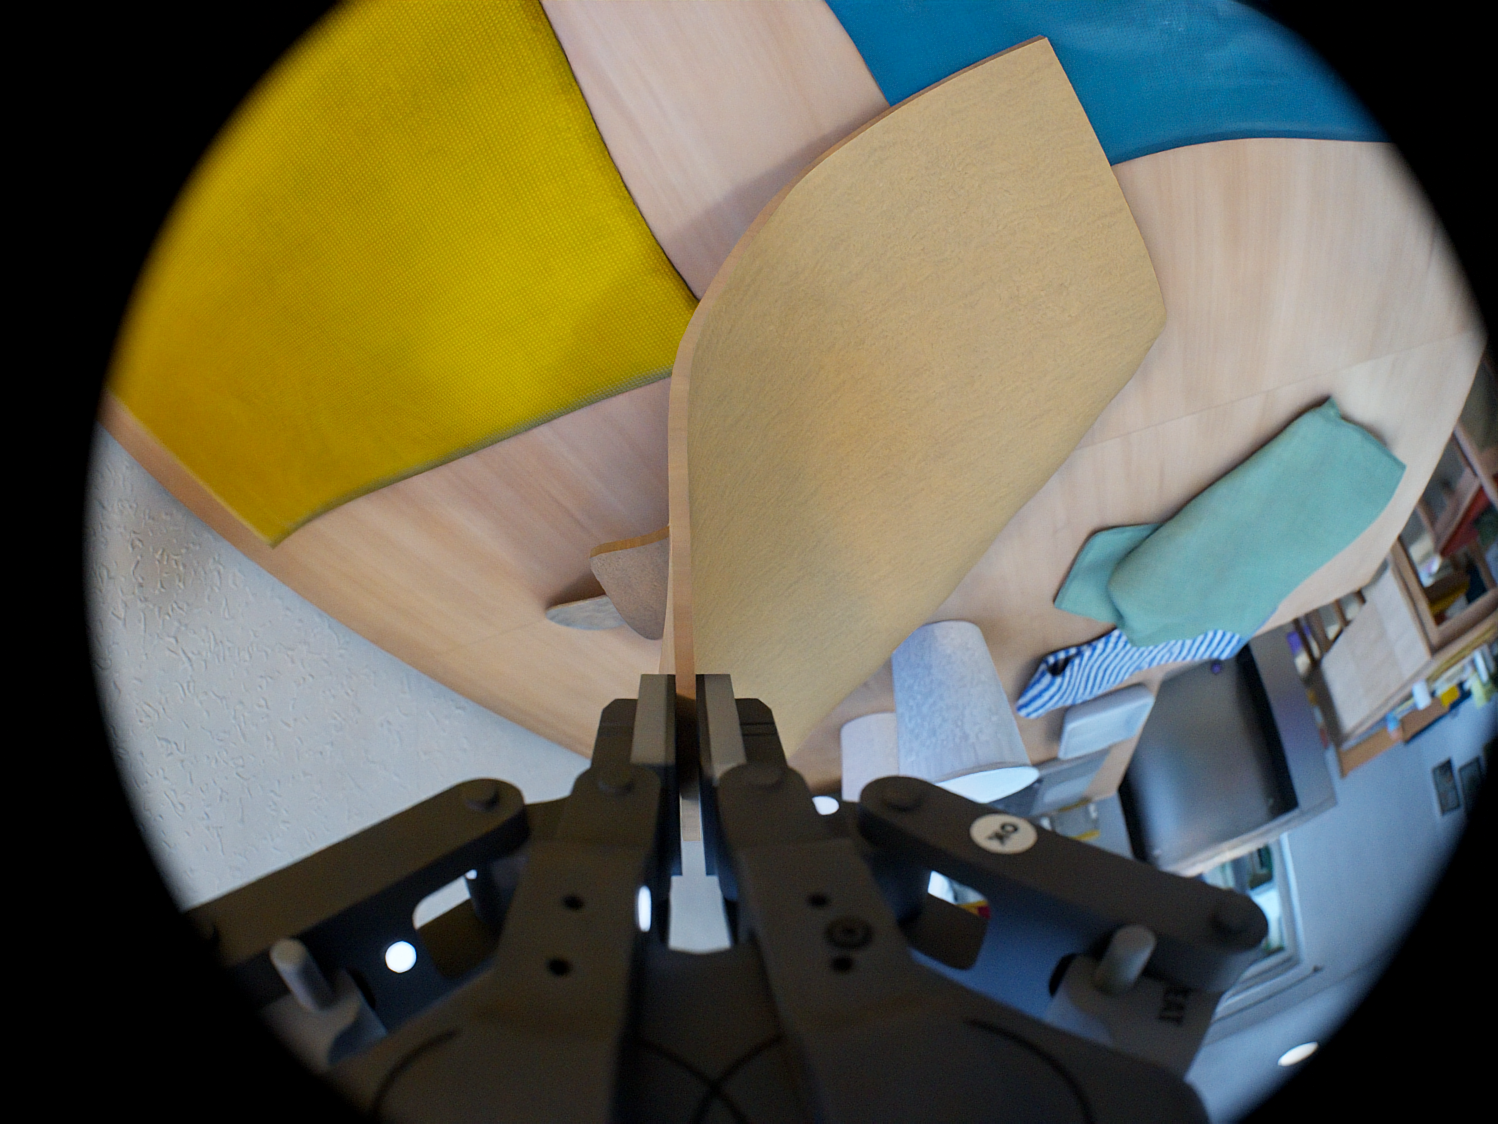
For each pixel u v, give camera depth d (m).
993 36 0.107
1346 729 1.499
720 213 0.145
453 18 0.086
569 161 0.125
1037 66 0.110
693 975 0.052
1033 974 0.065
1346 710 1.495
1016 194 0.137
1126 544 0.286
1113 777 0.908
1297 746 1.584
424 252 0.136
